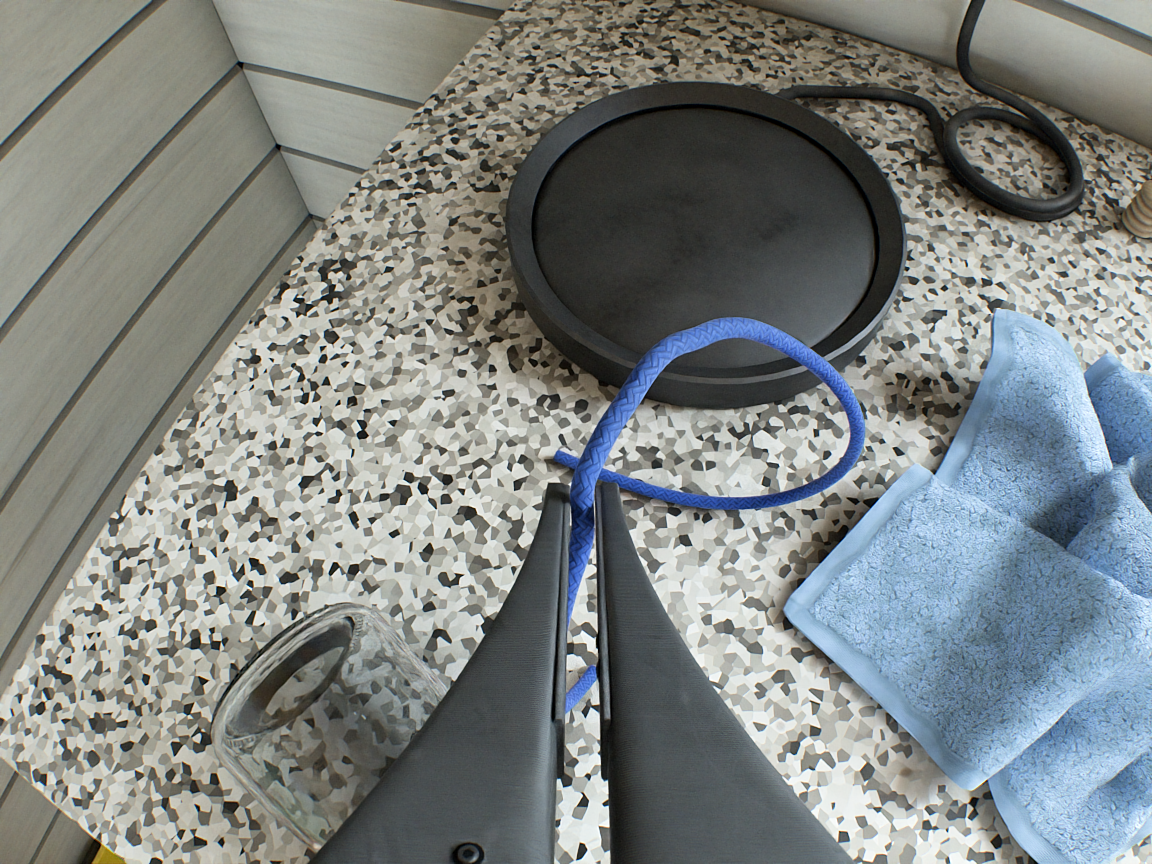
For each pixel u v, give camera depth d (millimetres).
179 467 314
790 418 312
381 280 353
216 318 847
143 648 279
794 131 367
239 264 848
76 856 895
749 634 274
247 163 793
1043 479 282
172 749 261
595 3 444
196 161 723
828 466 301
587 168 357
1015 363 277
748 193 346
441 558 292
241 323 892
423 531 297
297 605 285
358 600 286
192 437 320
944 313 332
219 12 658
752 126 366
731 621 276
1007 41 381
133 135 635
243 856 244
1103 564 227
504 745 95
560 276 329
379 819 84
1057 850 220
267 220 863
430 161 386
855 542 272
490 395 322
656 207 344
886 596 266
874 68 409
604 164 358
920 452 302
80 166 595
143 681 273
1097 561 228
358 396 325
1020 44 378
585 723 263
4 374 600
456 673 272
